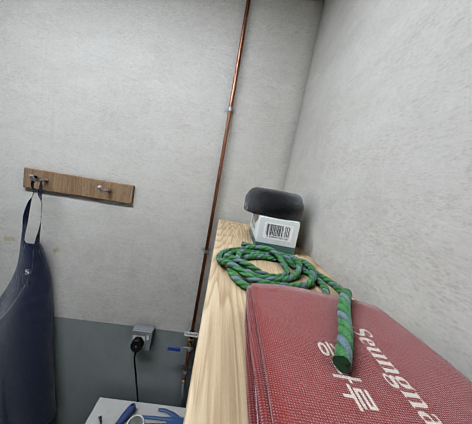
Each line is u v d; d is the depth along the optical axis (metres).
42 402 0.946
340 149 0.516
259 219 0.558
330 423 0.119
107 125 0.896
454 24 0.282
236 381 0.183
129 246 0.959
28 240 0.945
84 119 0.891
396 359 0.181
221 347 0.215
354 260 0.398
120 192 0.914
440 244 0.256
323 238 0.521
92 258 0.961
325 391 0.139
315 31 0.872
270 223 0.548
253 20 0.862
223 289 0.323
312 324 0.205
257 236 0.552
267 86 0.892
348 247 0.421
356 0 0.578
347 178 0.465
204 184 0.934
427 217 0.277
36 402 0.932
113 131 0.899
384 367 0.169
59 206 0.931
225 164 0.925
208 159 0.921
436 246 0.260
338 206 0.480
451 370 0.179
